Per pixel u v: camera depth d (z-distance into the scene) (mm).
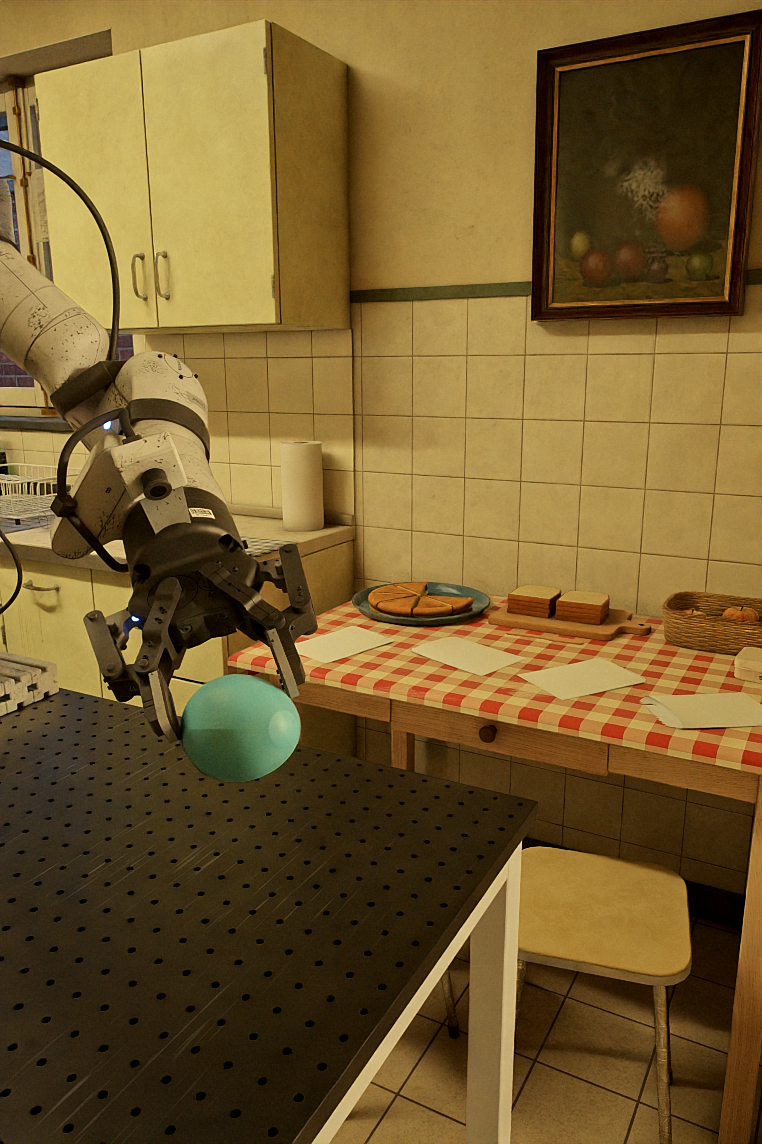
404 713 1616
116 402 668
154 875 707
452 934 652
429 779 867
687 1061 1673
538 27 1849
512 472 2099
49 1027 544
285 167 1911
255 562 534
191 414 646
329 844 750
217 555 540
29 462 2933
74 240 2187
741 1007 1411
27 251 2921
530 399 2037
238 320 1995
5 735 975
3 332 669
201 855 734
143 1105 486
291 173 1933
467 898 673
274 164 1879
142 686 474
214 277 2002
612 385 1937
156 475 505
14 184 2899
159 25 2310
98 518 552
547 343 1988
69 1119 477
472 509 2172
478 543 2185
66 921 647
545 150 1864
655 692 1514
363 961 602
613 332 1911
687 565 1943
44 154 2173
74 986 579
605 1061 1674
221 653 1919
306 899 673
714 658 1688
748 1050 1422
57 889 687
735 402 1821
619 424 1948
